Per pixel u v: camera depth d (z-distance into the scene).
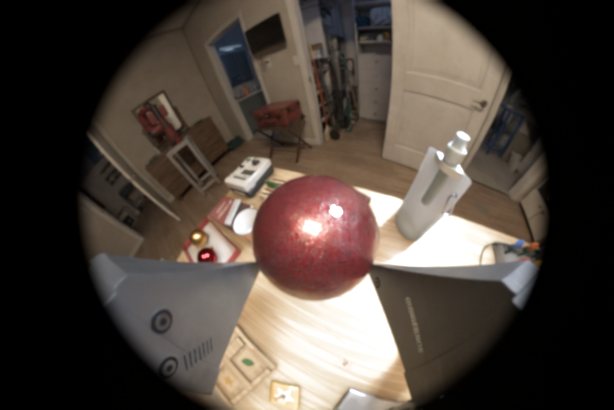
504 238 0.207
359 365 0.161
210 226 0.449
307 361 0.182
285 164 1.855
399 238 0.319
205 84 1.769
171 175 1.568
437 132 0.955
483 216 0.860
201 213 1.582
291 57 1.098
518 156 0.901
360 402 0.098
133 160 1.157
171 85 1.254
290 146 2.146
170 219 1.657
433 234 0.300
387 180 1.383
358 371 0.152
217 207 0.477
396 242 0.315
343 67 1.693
